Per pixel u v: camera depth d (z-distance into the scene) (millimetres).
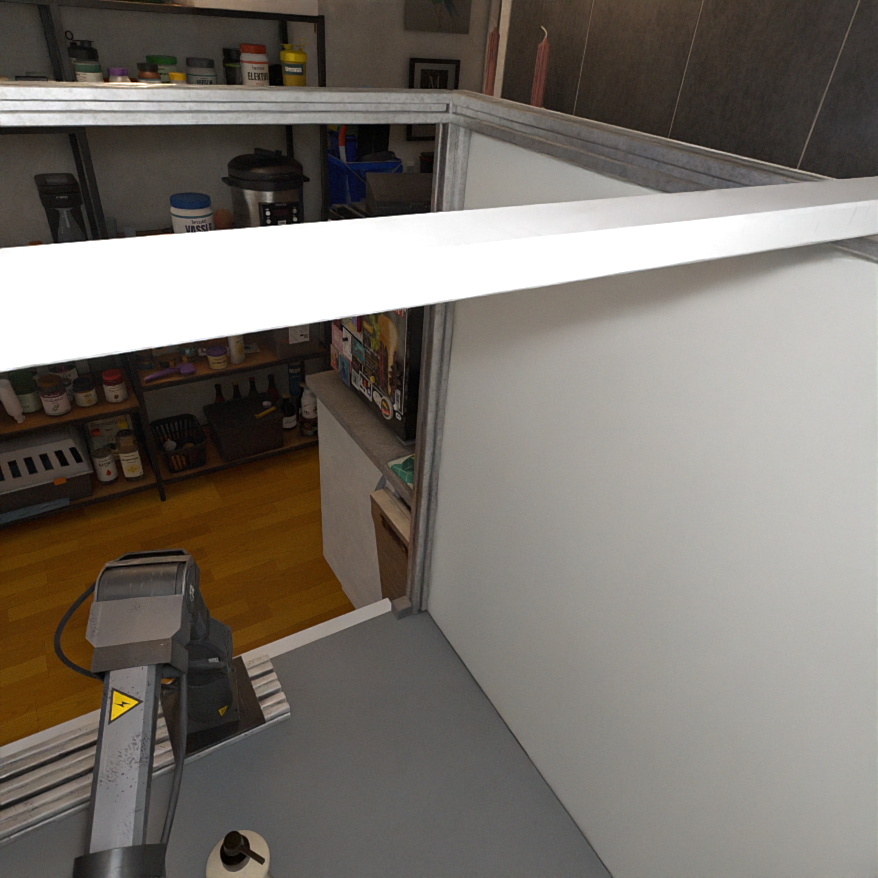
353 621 1127
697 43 1245
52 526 2544
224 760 904
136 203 2422
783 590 497
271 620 2235
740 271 466
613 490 642
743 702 559
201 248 161
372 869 803
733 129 1226
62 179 2074
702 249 229
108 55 2148
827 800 507
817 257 416
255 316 156
